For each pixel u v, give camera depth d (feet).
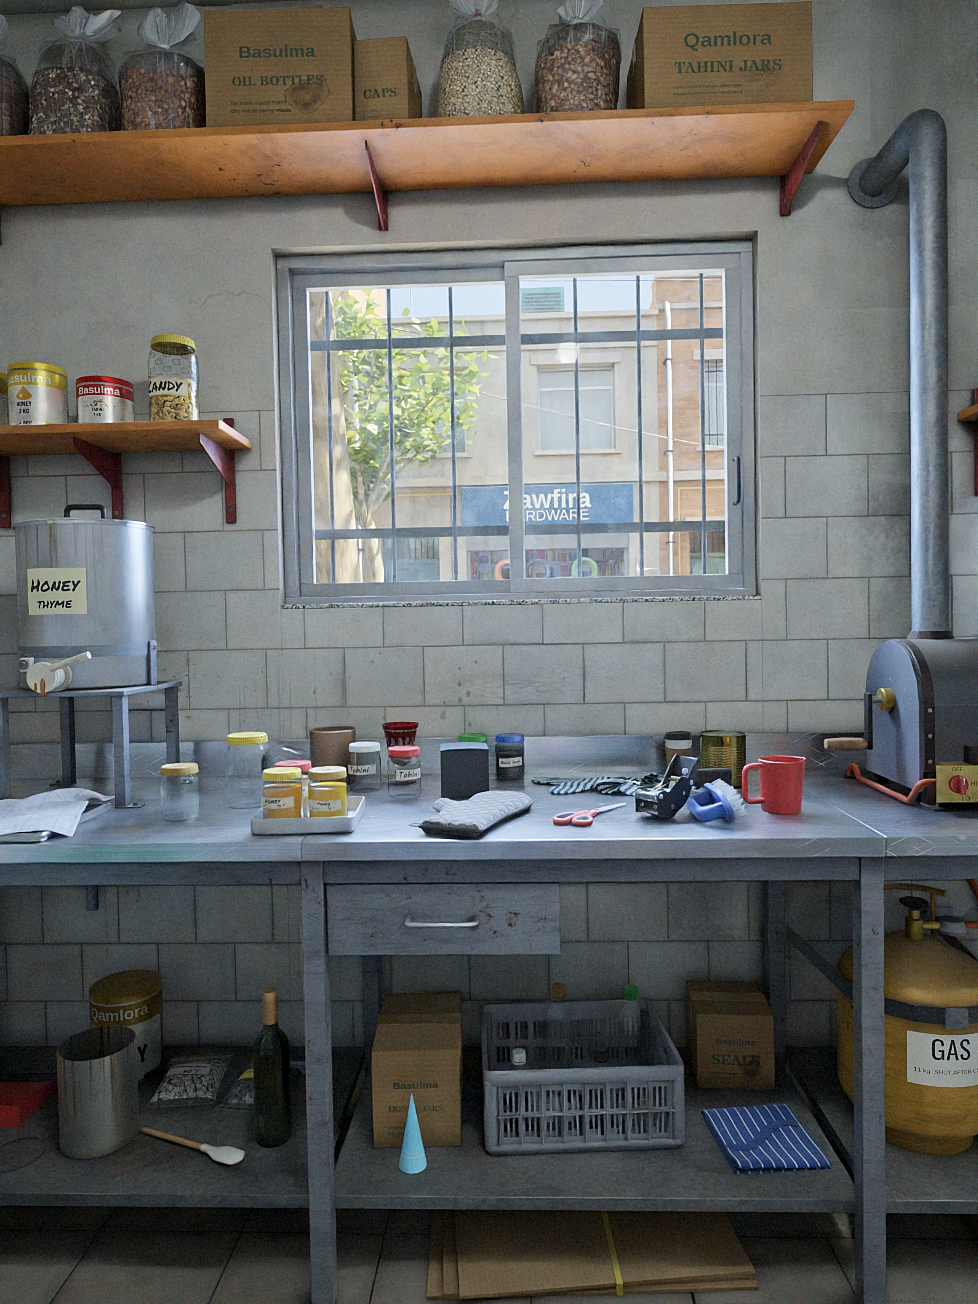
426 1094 5.464
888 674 5.709
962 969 5.329
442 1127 5.474
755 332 6.723
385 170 6.351
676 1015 6.807
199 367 6.808
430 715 6.816
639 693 6.745
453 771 5.829
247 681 6.866
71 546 5.702
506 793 5.537
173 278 6.796
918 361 5.663
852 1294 5.024
